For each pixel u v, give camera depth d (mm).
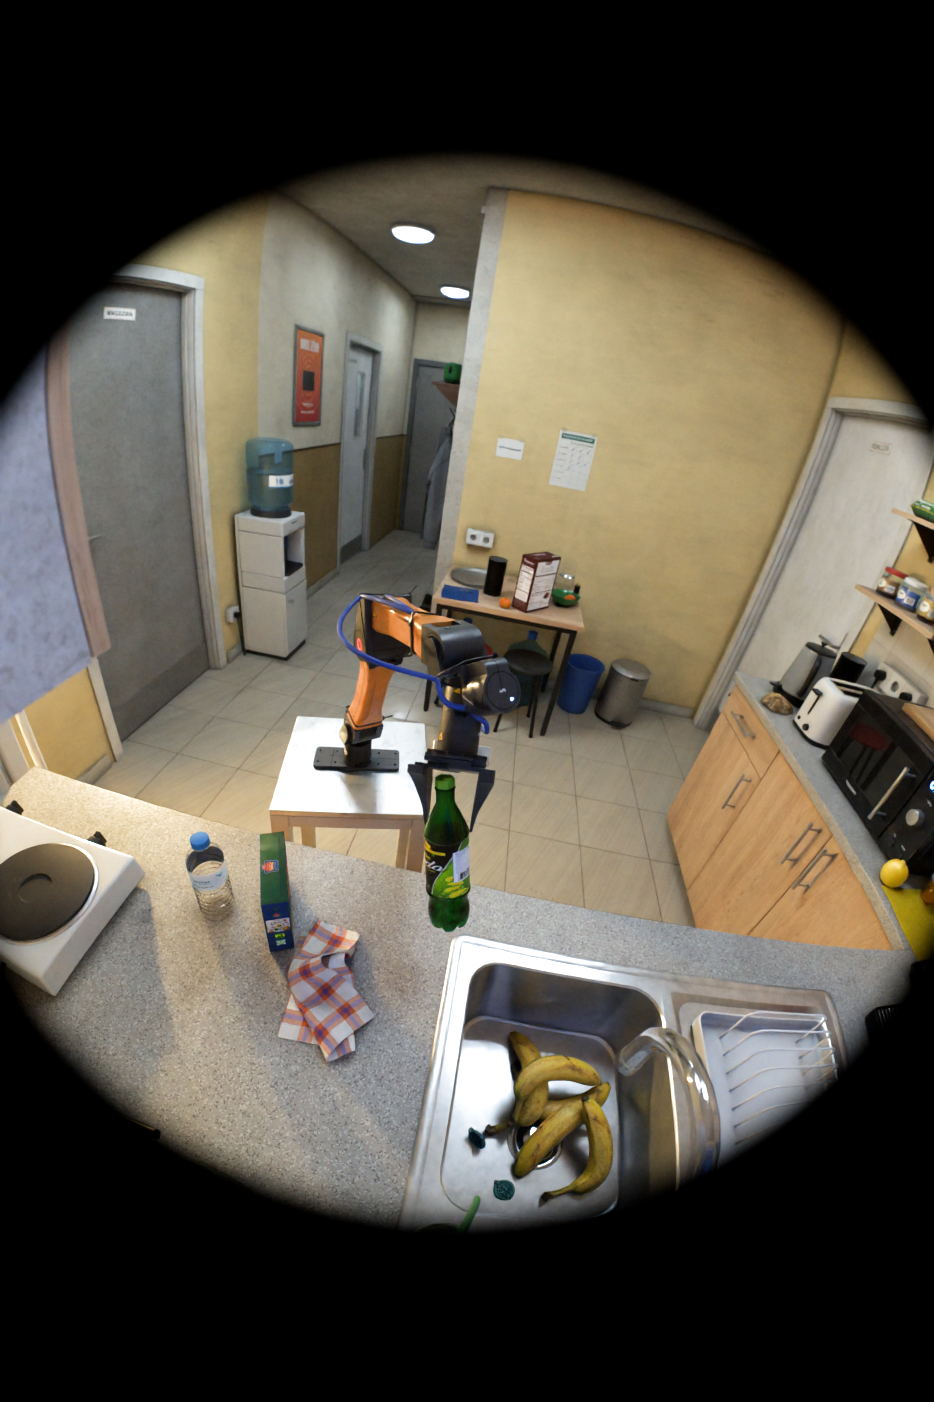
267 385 2675
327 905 775
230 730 2453
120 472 1848
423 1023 639
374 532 5570
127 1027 554
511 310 2227
